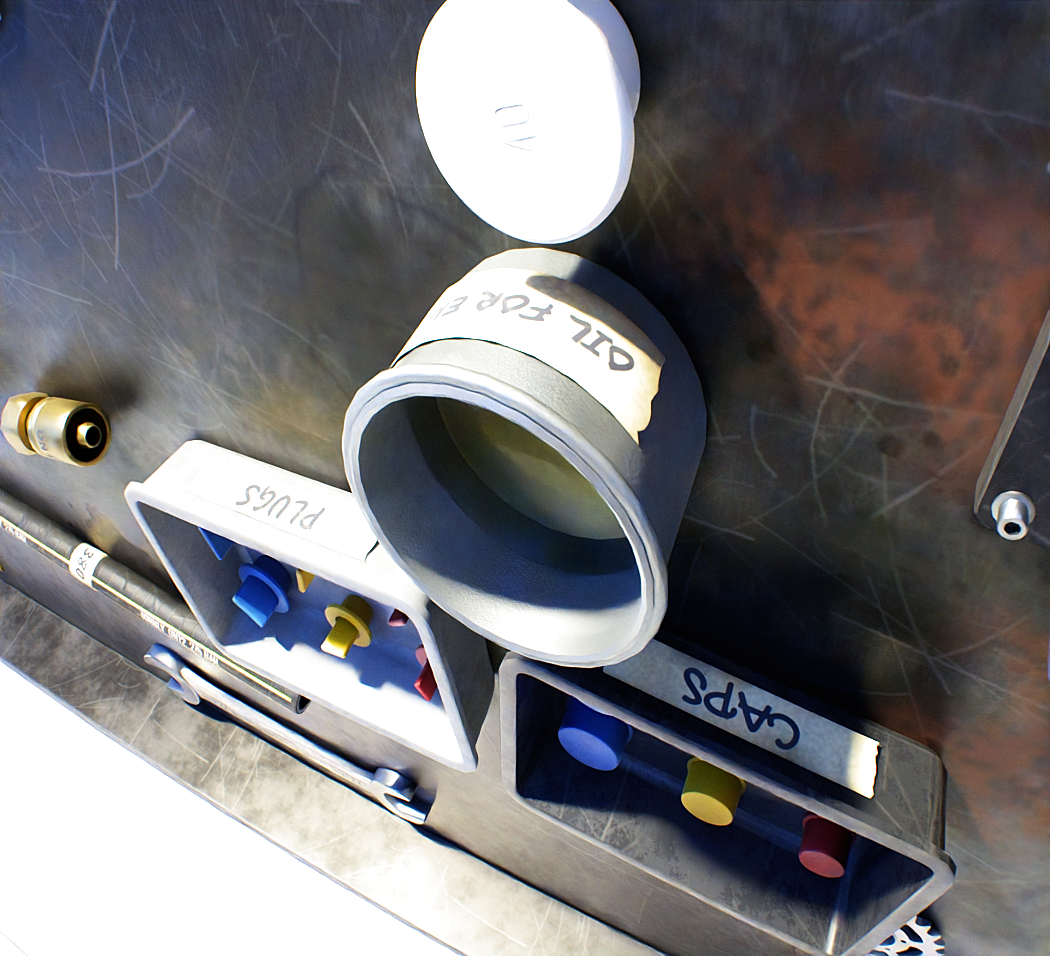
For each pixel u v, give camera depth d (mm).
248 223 267
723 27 161
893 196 167
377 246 247
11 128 293
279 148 239
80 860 639
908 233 171
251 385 329
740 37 161
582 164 166
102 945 598
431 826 611
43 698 730
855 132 163
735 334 209
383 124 216
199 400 357
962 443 197
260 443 356
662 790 373
